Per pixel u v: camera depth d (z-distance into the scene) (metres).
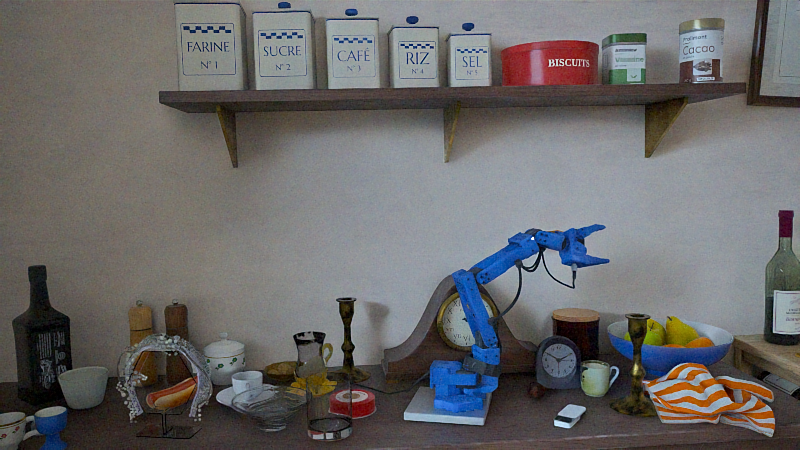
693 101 1.440
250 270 1.464
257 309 1.473
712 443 1.100
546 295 1.523
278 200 1.455
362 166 1.463
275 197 1.454
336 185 1.462
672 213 1.529
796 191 1.548
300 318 1.483
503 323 1.371
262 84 1.292
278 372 1.428
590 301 1.533
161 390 1.254
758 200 1.543
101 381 1.254
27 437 1.082
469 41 1.325
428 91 1.241
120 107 1.411
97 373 1.305
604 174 1.508
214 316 1.467
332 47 1.294
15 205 1.412
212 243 1.452
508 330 1.373
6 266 1.422
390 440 1.072
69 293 1.438
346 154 1.458
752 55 1.502
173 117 1.421
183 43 1.261
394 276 1.491
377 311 1.495
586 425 1.114
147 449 1.061
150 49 1.405
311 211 1.463
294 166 1.451
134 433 1.127
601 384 1.239
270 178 1.449
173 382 1.378
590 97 1.296
